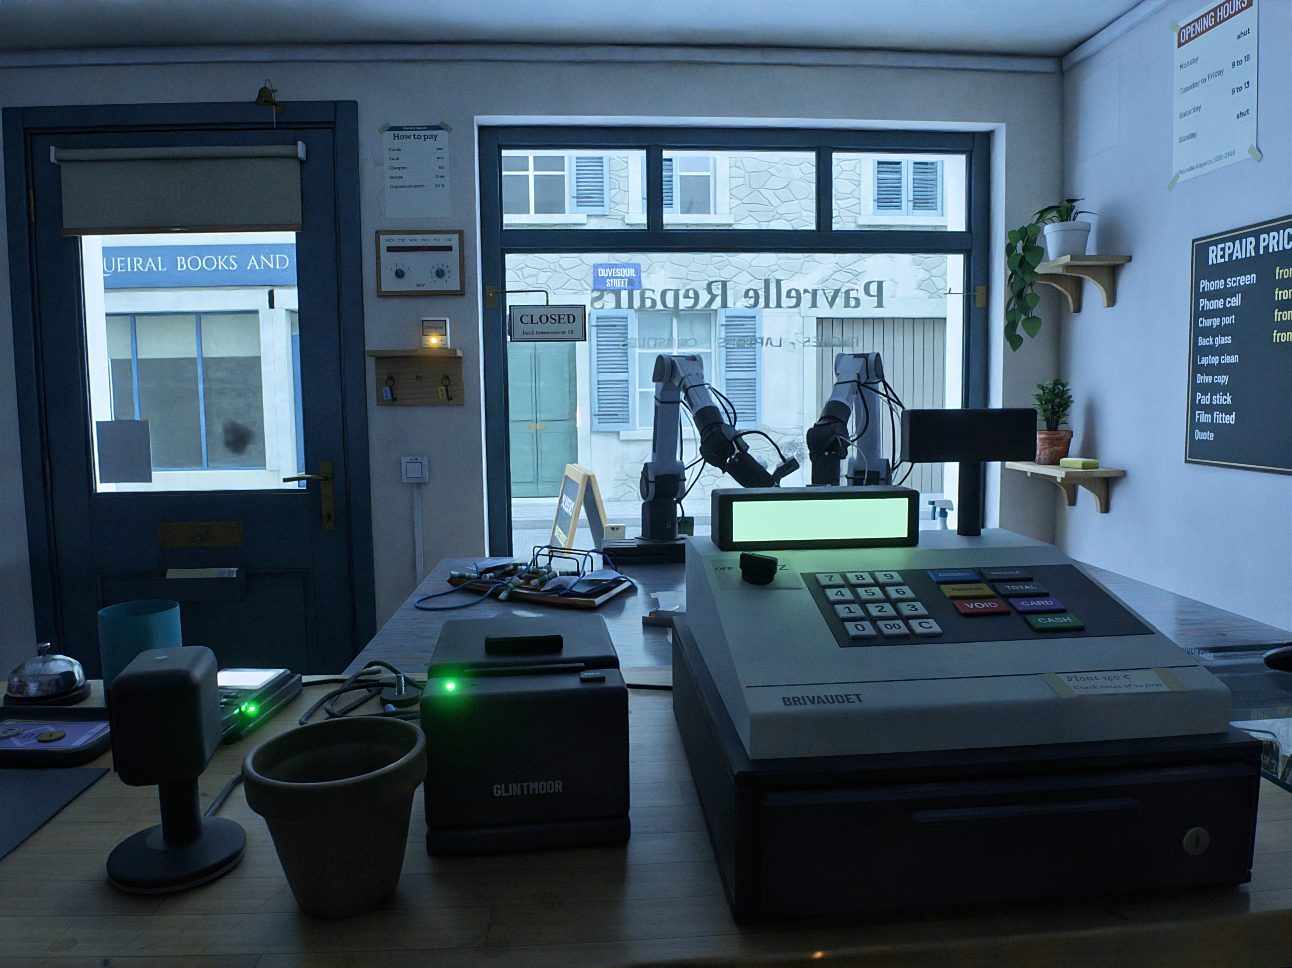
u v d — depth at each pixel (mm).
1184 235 2204
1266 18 1888
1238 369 2005
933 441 794
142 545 2688
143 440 2675
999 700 532
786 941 499
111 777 723
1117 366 2513
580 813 603
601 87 2651
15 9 2251
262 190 2596
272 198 2601
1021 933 500
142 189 2571
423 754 545
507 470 2862
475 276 2678
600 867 584
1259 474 1968
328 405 2687
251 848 609
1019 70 2715
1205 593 2156
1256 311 1942
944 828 488
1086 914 515
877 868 500
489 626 739
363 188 2630
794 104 2695
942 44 2647
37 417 2611
